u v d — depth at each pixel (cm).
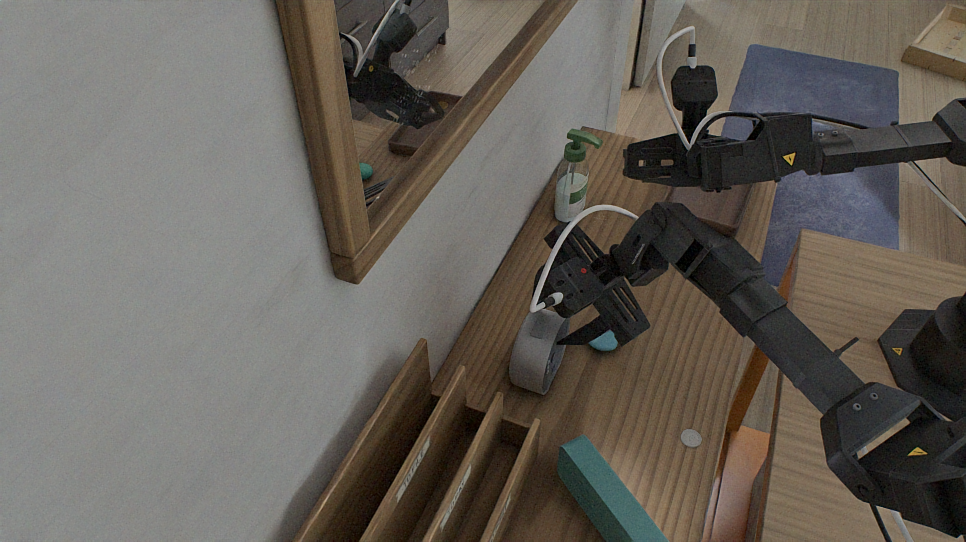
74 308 35.0
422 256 76.4
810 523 85.1
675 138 86.8
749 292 65.1
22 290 31.9
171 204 39.3
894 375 100.2
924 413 58.9
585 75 124.5
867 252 119.3
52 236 32.7
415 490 70.9
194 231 41.7
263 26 42.4
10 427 33.3
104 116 33.5
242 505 55.3
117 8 32.5
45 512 36.7
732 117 282.2
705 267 67.9
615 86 153.8
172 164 38.6
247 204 45.7
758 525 89.0
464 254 89.4
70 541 38.9
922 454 53.5
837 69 309.9
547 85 103.7
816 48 324.9
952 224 235.7
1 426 32.8
